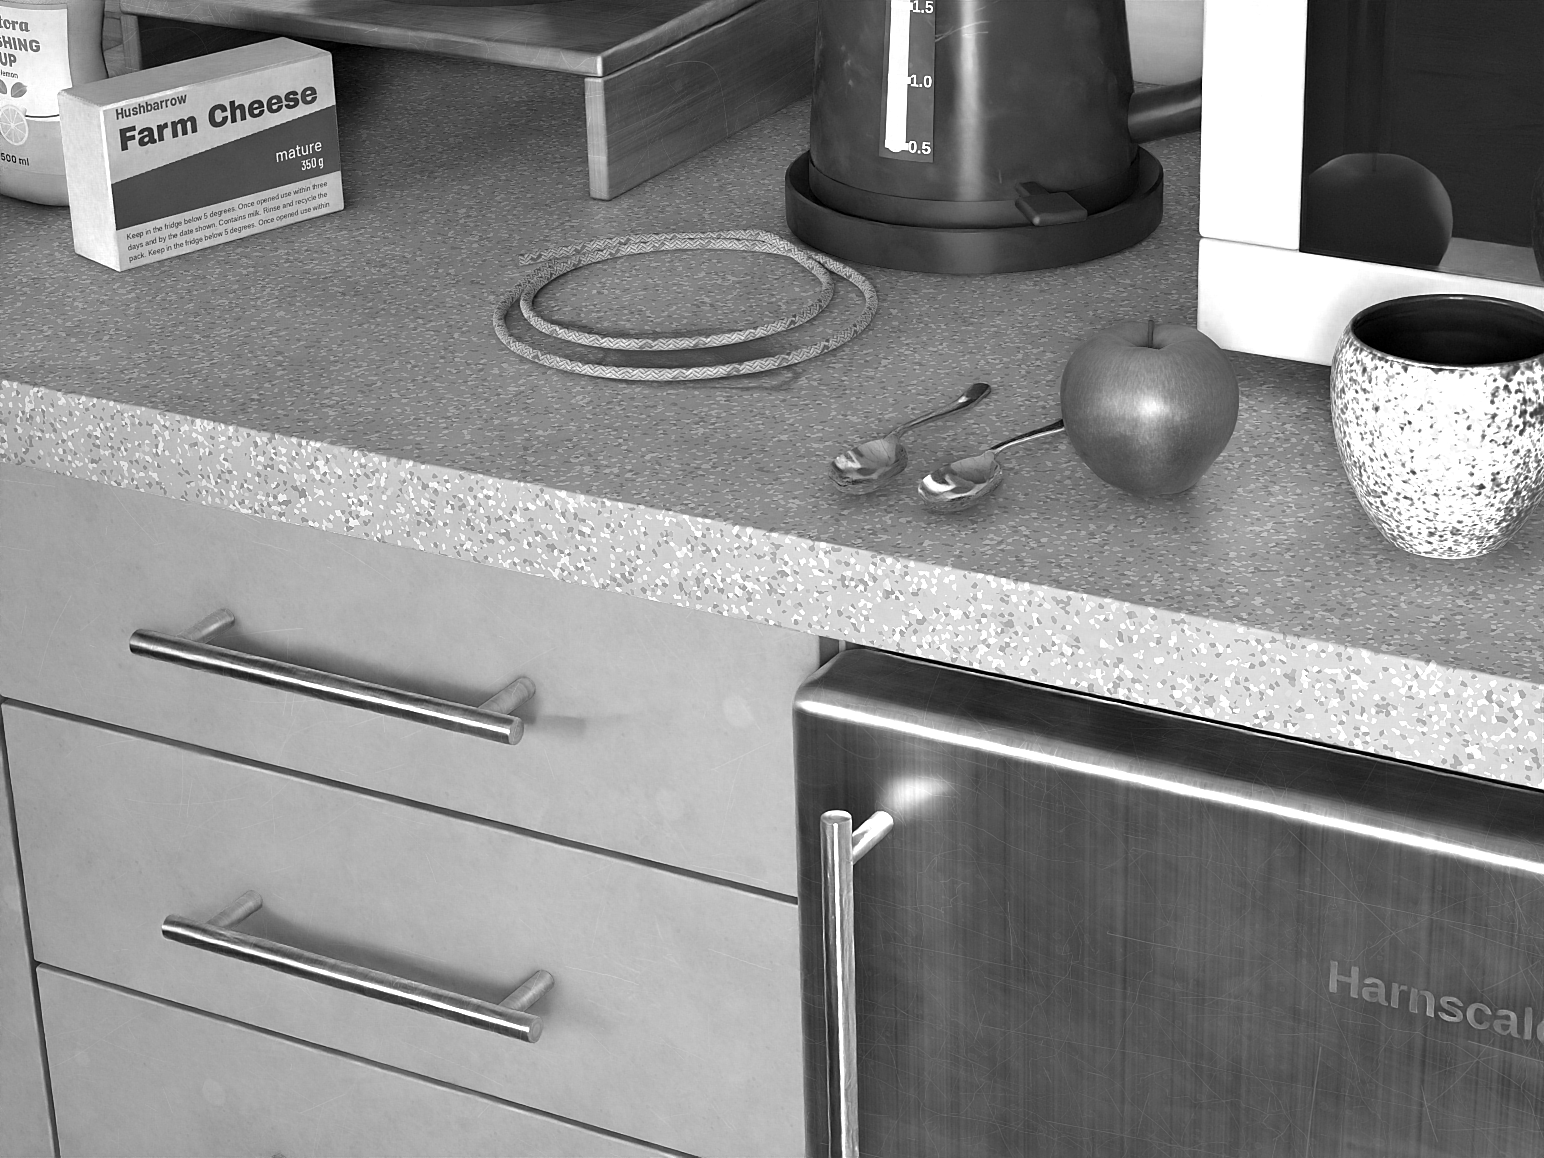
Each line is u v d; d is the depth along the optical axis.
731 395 1.493
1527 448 1.279
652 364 1.528
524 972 1.567
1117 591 1.299
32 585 1.632
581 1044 1.566
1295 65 1.419
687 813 1.485
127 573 1.598
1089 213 1.639
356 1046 1.638
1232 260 1.466
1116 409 1.341
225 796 1.620
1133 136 1.656
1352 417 1.294
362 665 1.547
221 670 1.529
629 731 1.484
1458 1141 1.304
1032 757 1.337
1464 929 1.269
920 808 1.371
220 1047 1.685
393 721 1.550
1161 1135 1.372
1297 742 1.327
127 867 1.671
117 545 1.595
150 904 1.673
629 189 1.755
